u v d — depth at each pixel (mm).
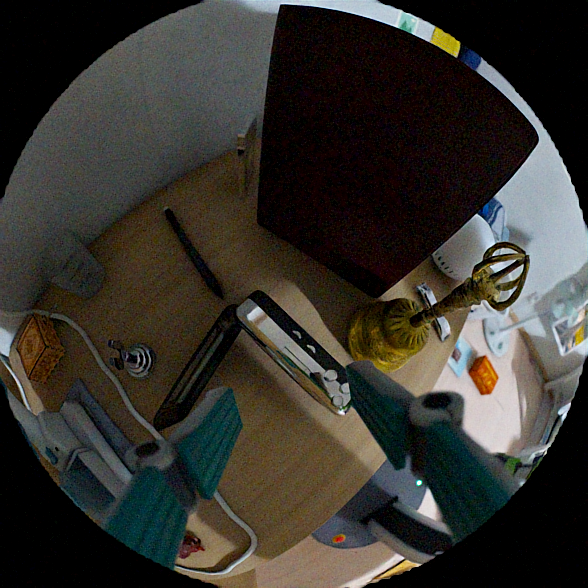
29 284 184
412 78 81
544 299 996
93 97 116
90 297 222
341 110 123
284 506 174
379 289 252
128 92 149
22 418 65
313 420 214
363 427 216
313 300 261
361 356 229
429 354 256
